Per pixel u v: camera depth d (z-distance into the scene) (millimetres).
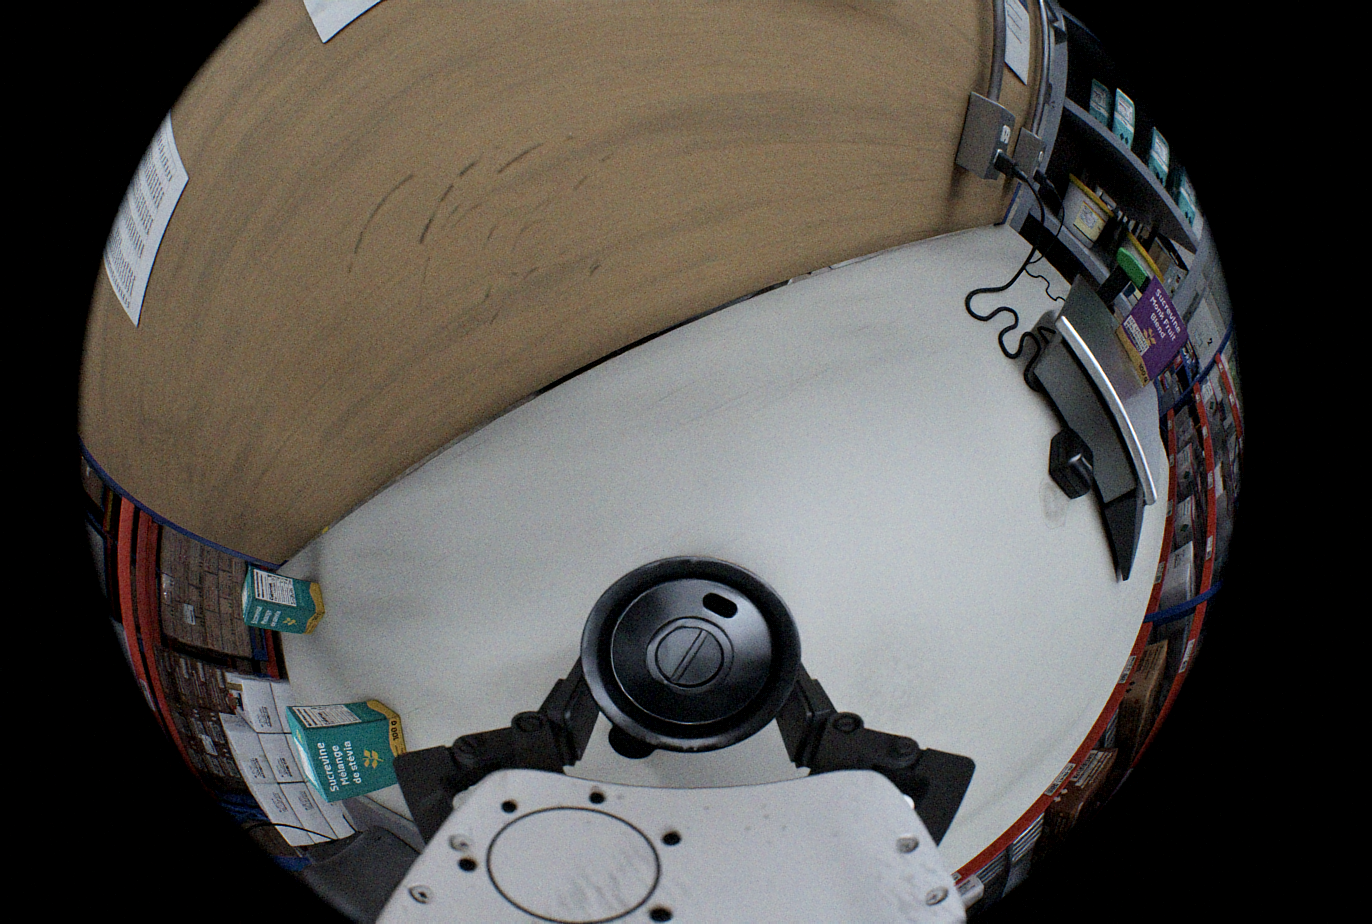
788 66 107
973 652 117
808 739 60
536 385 280
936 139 163
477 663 182
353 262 113
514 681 174
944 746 84
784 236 247
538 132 115
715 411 248
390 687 168
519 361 249
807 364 253
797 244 261
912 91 114
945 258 294
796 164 183
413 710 157
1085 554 96
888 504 190
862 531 187
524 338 233
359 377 172
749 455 228
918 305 263
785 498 209
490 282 181
